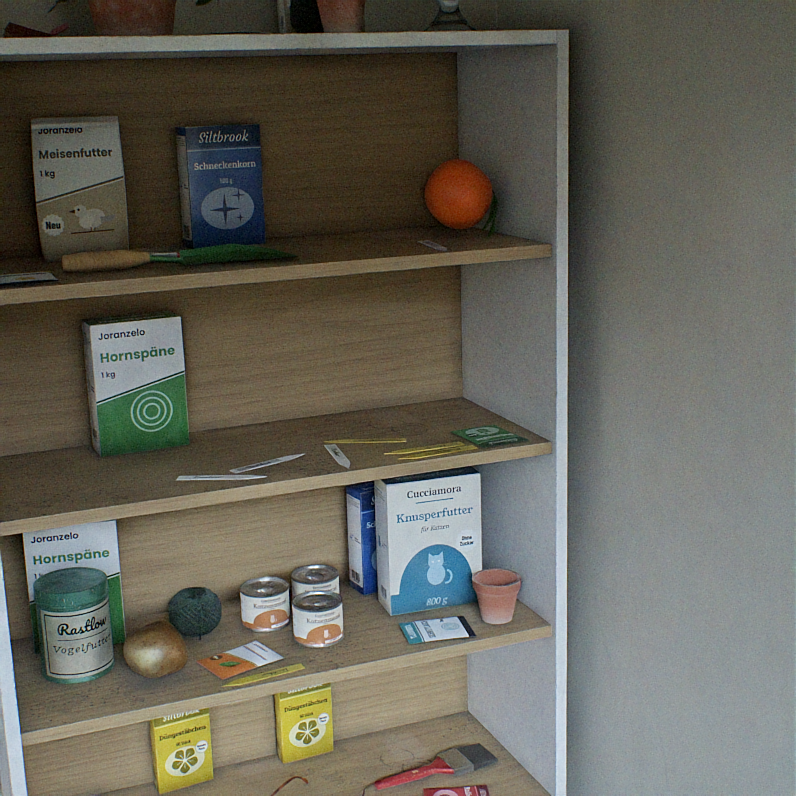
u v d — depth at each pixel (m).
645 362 1.694
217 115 1.835
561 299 1.753
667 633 1.721
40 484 1.684
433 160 1.975
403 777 1.989
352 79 1.899
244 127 1.791
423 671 2.167
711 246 1.528
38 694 1.710
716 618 1.609
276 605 1.881
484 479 2.042
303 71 1.868
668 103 1.576
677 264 1.598
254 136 1.801
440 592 1.945
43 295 1.501
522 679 1.997
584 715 1.973
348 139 1.916
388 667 1.788
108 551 1.825
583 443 1.876
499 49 1.821
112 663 1.782
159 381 1.813
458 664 2.191
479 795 1.944
